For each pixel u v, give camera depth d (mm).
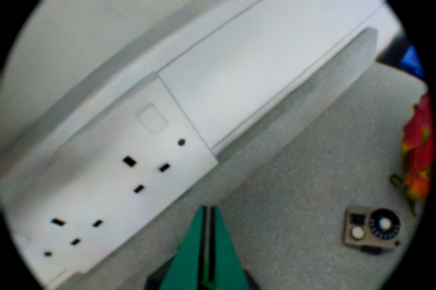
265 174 261
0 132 108
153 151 120
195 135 131
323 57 176
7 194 90
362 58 269
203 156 146
